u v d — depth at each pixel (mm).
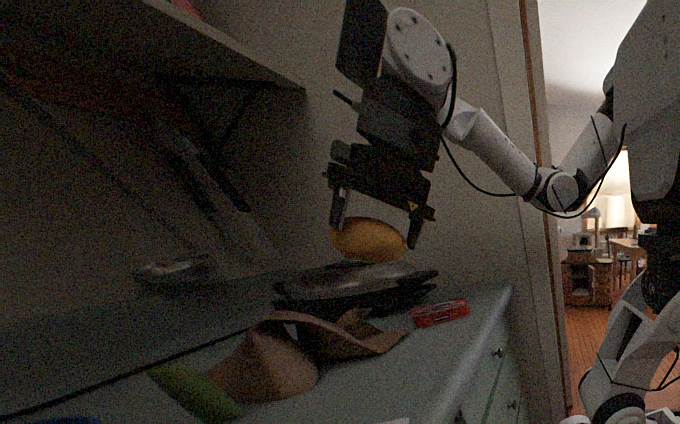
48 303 302
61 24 301
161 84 410
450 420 244
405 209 331
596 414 471
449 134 365
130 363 330
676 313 380
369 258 334
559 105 3069
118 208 358
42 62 305
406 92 281
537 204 472
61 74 317
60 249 312
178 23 304
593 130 449
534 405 1007
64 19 294
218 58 369
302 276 405
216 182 428
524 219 637
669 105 258
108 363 326
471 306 514
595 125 447
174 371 195
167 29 313
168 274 363
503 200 619
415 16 249
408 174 319
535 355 881
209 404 210
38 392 276
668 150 287
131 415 238
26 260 291
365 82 269
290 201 536
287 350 257
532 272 711
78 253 324
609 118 443
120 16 292
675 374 1470
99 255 339
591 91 2760
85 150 317
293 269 578
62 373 297
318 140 498
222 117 457
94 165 326
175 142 403
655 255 411
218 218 460
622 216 3936
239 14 406
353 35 251
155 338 369
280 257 513
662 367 1541
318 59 446
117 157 361
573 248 2262
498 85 512
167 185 407
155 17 295
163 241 396
